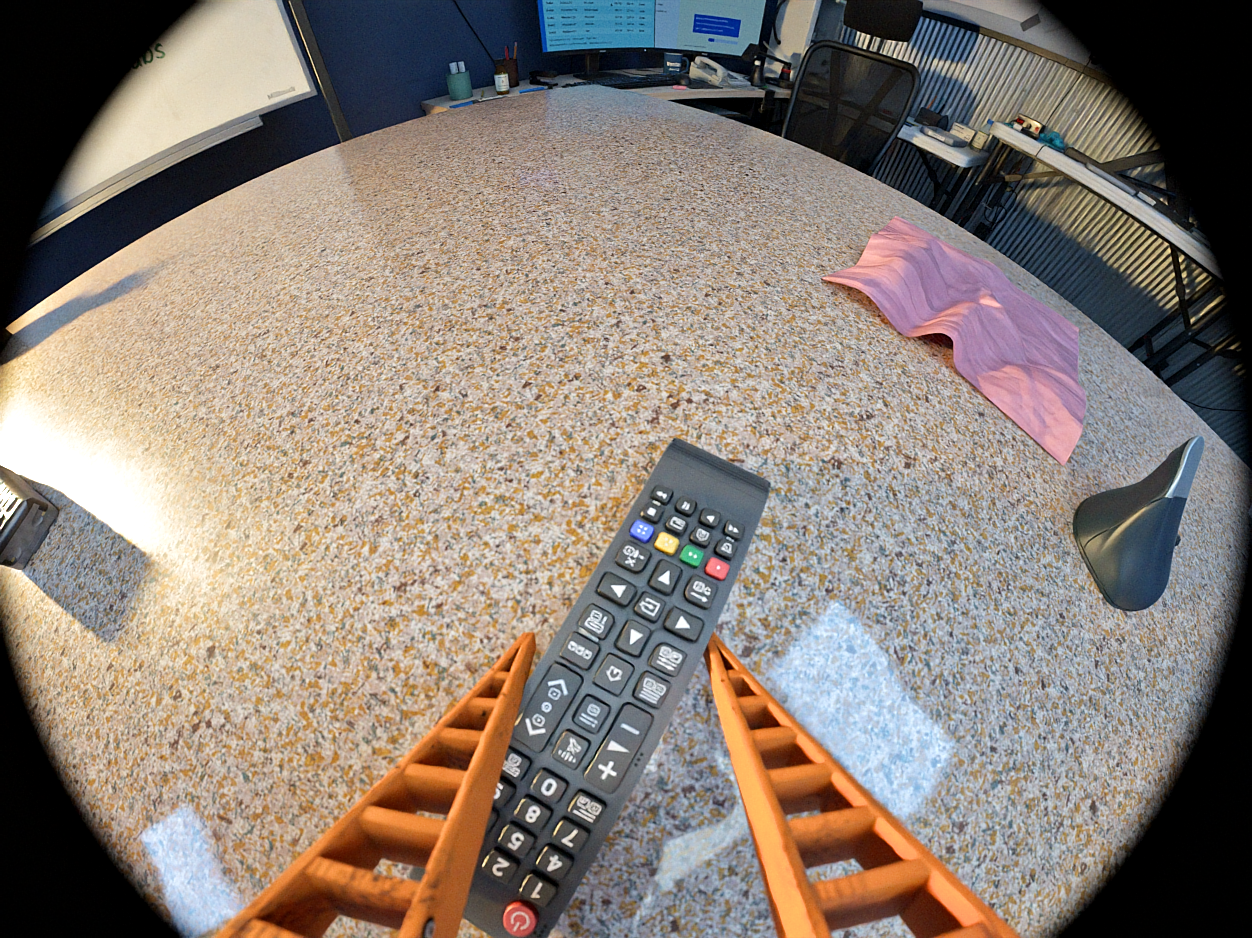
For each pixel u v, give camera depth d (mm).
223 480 163
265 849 89
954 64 1126
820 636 138
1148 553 123
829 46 1052
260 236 310
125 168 440
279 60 505
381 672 126
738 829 104
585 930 87
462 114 525
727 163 384
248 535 149
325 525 154
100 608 122
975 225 1522
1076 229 1141
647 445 179
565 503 164
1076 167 783
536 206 303
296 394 193
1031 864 86
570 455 175
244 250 296
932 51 1153
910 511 165
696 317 226
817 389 201
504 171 354
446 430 181
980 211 1459
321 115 872
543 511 162
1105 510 145
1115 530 134
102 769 88
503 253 261
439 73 992
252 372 203
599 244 268
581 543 156
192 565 139
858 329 231
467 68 1030
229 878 81
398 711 120
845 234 306
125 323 247
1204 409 971
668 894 94
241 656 123
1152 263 942
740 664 106
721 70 1124
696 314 228
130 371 210
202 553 143
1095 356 255
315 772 105
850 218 328
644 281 243
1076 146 958
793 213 319
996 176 1225
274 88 539
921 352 225
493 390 194
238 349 216
